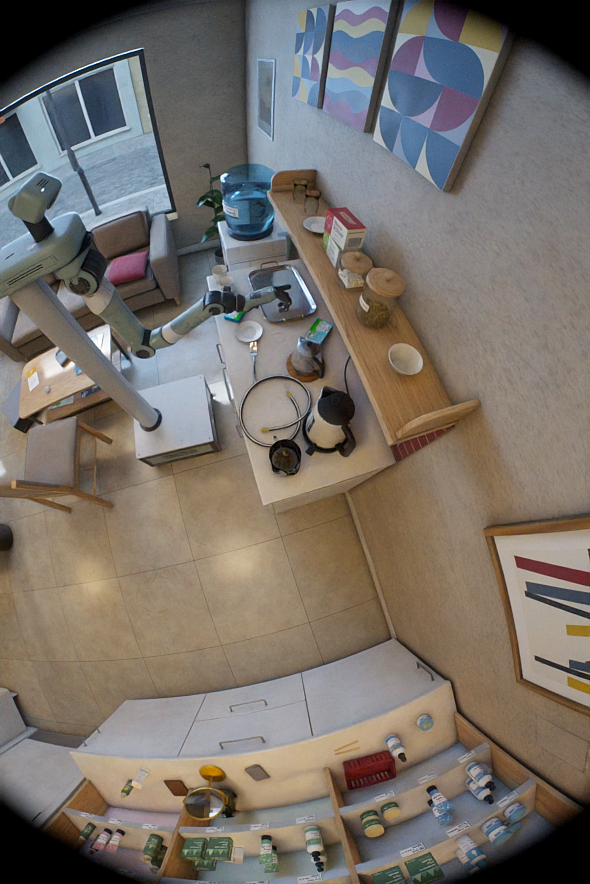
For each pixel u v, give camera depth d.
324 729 0.874
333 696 1.128
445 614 0.925
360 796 0.650
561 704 0.324
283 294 0.963
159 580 1.674
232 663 1.544
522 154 0.228
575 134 0.127
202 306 0.890
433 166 0.392
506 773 0.430
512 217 0.320
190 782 0.674
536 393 0.420
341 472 1.050
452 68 0.187
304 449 1.067
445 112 0.278
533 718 0.422
